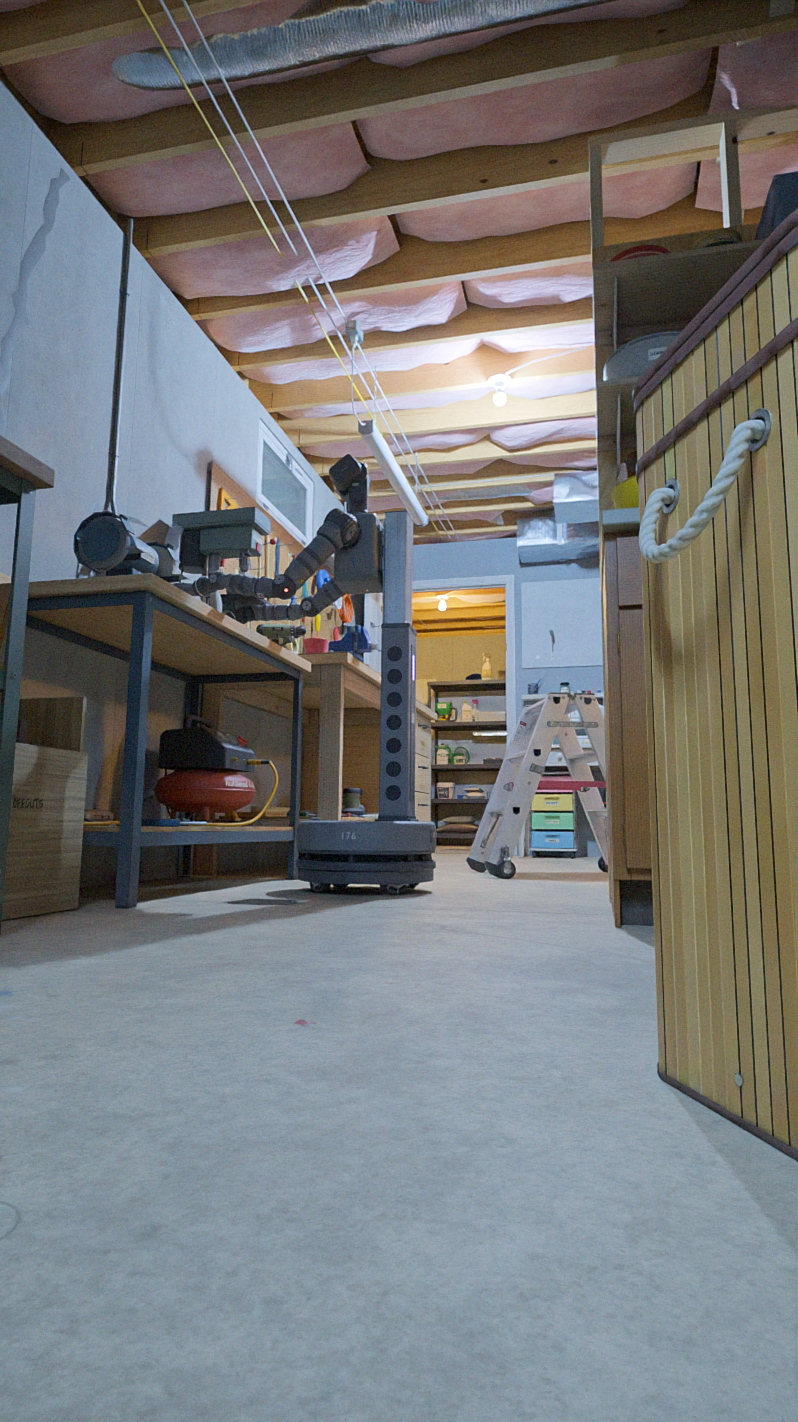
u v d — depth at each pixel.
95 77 2.489
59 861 1.869
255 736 3.910
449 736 8.891
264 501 4.120
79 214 2.655
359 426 3.706
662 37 2.271
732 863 0.587
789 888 0.526
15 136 2.365
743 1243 0.406
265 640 2.766
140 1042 0.769
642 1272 0.379
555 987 1.050
